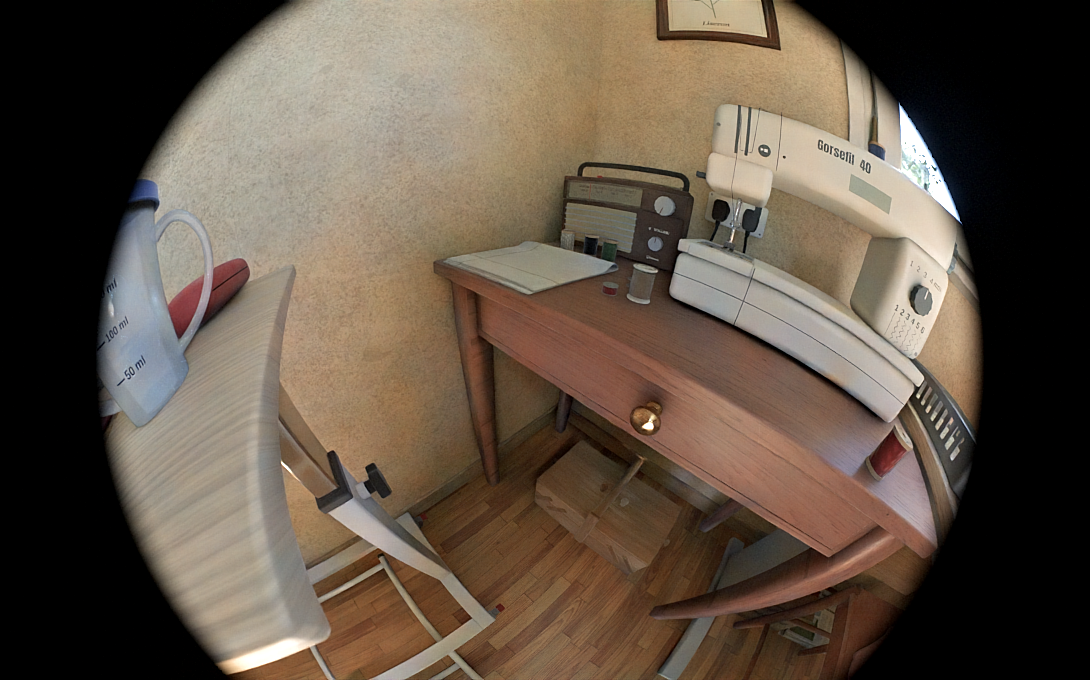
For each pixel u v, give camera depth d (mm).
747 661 240
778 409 149
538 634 437
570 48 300
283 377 288
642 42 268
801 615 186
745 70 180
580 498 620
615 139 488
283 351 276
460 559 603
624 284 346
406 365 479
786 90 150
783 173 153
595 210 470
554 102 385
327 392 364
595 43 315
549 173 496
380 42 123
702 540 646
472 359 482
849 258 237
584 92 409
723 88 245
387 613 414
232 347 72
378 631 359
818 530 131
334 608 366
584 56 333
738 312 245
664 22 189
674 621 435
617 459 945
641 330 232
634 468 616
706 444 221
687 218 388
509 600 517
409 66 182
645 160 472
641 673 314
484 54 231
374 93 183
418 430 577
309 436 178
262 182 147
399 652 325
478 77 261
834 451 108
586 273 359
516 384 797
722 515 595
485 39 207
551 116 405
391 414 497
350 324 355
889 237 84
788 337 207
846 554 91
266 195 162
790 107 171
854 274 239
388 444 521
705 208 437
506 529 702
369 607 412
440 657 306
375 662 274
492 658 367
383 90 188
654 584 546
